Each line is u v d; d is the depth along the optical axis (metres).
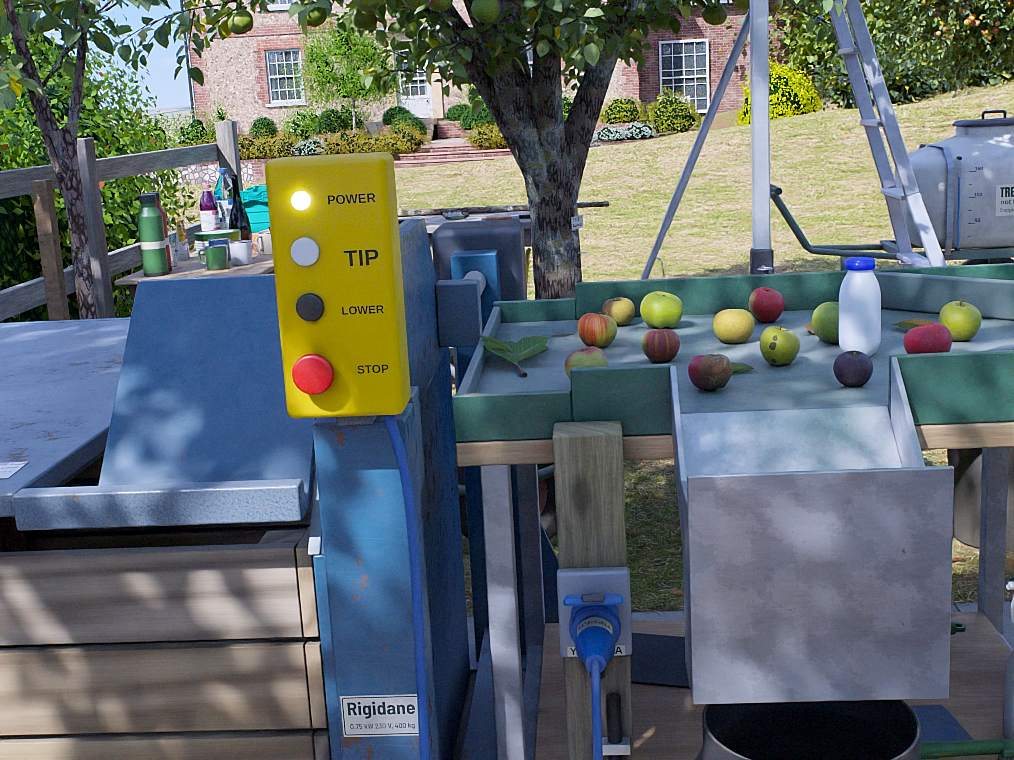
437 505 2.463
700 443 1.685
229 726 1.639
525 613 2.585
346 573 1.397
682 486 1.541
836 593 1.464
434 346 2.514
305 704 1.627
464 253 2.785
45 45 9.041
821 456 1.656
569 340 2.273
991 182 5.717
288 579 1.591
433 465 2.427
